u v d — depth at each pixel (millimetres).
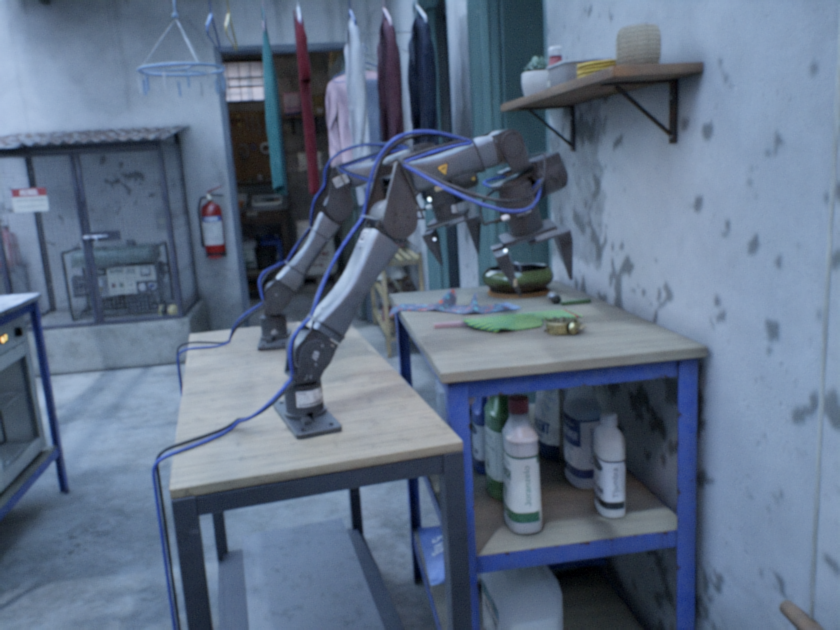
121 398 4119
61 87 5058
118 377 4568
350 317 1202
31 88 5032
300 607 1608
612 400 1742
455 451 1088
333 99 4664
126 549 2423
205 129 5244
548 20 1951
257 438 1151
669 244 1395
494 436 1482
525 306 1710
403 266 5642
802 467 1061
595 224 1750
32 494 2906
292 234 8149
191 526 999
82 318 4987
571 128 1835
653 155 1428
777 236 1070
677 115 1324
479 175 2970
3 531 2609
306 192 8085
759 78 1080
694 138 1273
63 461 2879
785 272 1059
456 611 1136
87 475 3060
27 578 2285
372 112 4508
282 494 1028
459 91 3120
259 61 7779
